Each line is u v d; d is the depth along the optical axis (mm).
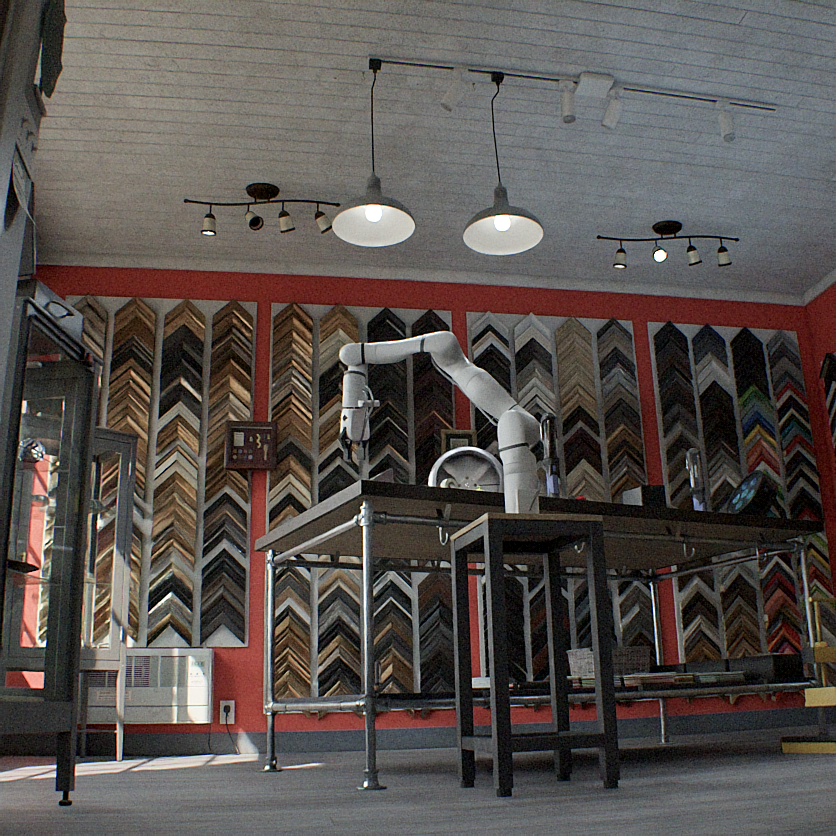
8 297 1752
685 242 5152
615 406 5351
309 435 4953
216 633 4594
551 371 5345
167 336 4955
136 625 4508
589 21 3397
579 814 1730
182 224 4771
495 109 3936
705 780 2266
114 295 4999
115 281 5023
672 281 5638
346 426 2915
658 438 5385
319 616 4716
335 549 3479
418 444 5062
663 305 5651
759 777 2249
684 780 2302
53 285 4948
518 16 3366
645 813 1691
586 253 5263
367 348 2891
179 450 4802
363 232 3484
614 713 2245
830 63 3631
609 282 5601
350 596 4760
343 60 3581
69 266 4996
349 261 5260
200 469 4811
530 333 5380
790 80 3749
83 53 3444
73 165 4188
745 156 4309
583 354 5416
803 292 5828
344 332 5153
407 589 4843
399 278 5337
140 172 4280
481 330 5328
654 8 3332
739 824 1470
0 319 1705
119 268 5049
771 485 3518
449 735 4676
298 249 5102
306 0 3244
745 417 5498
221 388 4927
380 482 2619
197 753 4419
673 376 5483
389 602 4793
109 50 3437
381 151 4211
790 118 4012
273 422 4853
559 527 2344
